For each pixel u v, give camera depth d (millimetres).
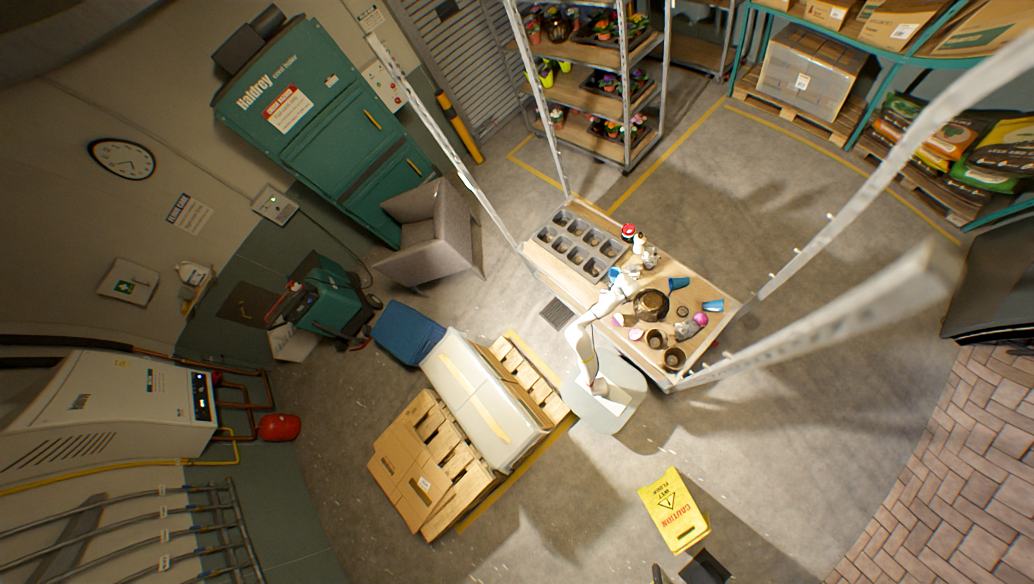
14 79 982
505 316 2466
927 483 1199
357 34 1903
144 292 1678
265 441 2445
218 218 2002
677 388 1365
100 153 1179
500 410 1528
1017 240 1226
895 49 1218
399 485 1718
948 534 1090
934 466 1213
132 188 1359
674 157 2542
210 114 1522
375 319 2889
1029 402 1163
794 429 1611
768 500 1525
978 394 1234
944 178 1518
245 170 1963
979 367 1272
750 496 1564
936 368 1383
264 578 1452
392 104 2067
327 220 2743
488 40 2575
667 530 1276
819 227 1961
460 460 1721
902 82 1628
